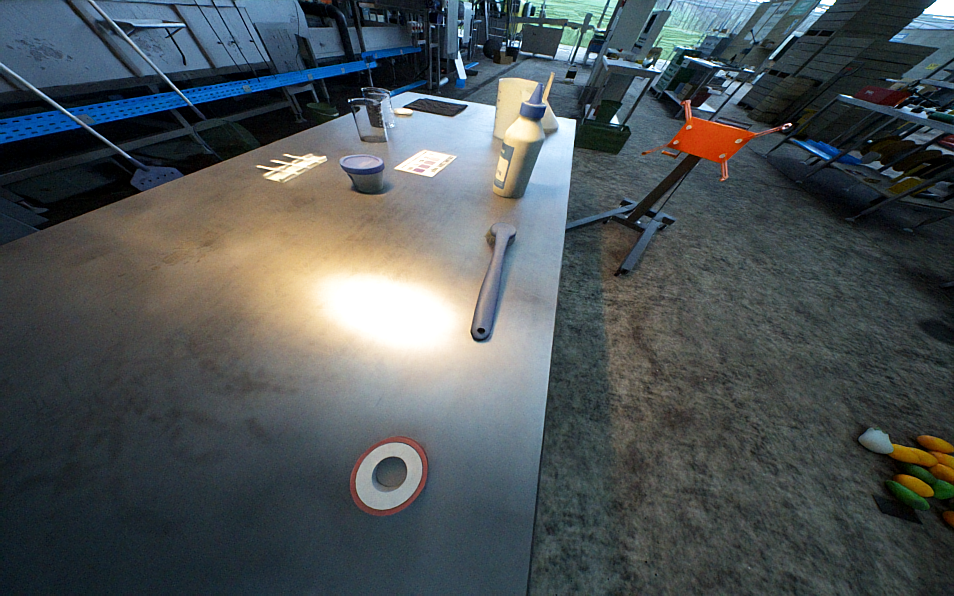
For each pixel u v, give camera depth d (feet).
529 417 0.768
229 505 0.578
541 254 1.302
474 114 2.888
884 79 9.061
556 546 2.477
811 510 2.879
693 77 19.019
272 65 7.736
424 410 0.752
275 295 0.973
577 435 3.162
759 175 10.364
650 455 3.093
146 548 0.524
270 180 1.521
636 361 3.954
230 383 0.749
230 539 0.543
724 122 4.241
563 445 3.072
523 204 1.627
